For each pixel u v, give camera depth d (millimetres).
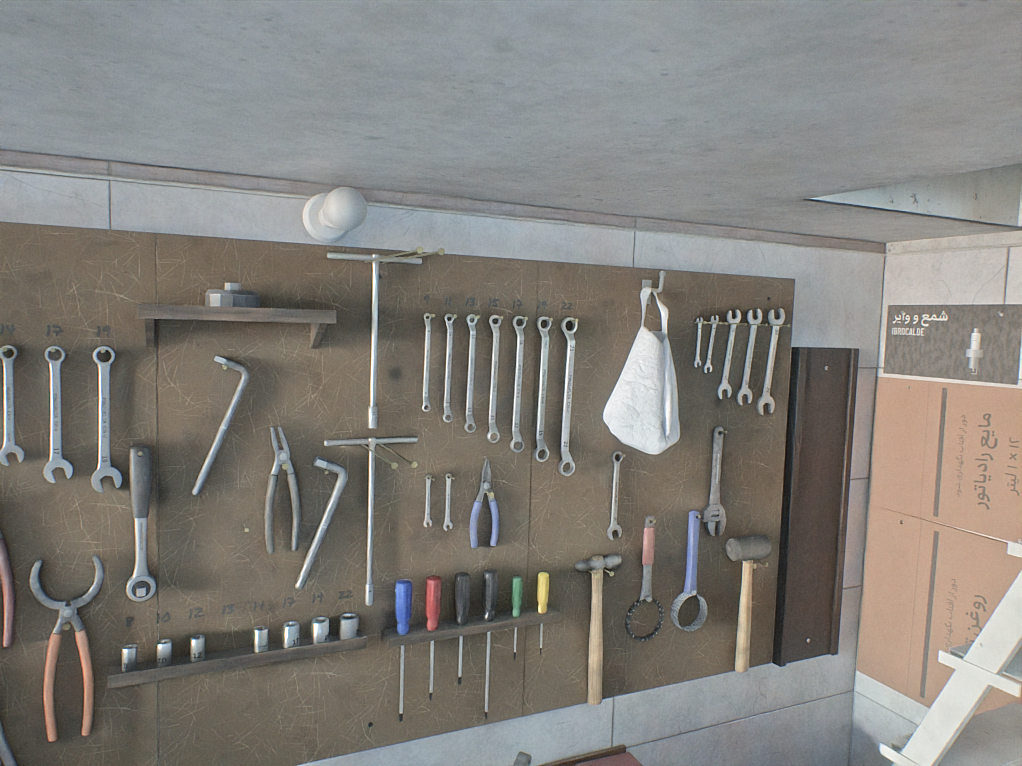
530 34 609
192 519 1248
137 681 1188
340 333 1326
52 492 1159
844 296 1889
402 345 1376
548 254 1528
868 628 1978
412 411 1395
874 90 721
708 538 1721
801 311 1832
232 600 1287
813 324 1852
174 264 1204
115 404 1186
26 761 1175
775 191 1266
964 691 1237
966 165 1025
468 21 586
